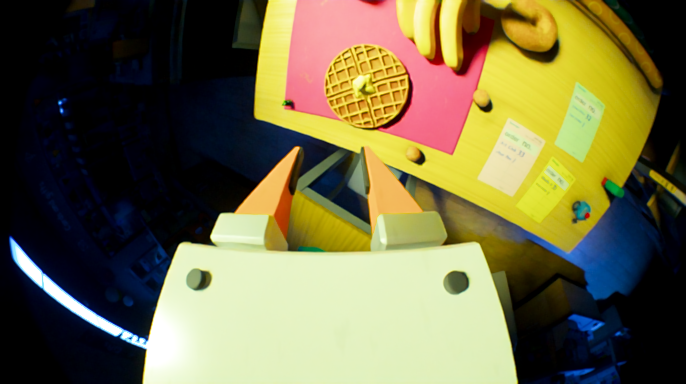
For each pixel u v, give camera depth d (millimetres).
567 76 165
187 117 2034
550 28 119
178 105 2003
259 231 55
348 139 427
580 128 193
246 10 550
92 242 1440
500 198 350
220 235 53
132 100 1430
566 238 300
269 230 57
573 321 692
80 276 951
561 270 1099
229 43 678
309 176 607
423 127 351
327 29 308
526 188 312
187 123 2098
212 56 635
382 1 243
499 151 307
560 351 598
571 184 250
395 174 1119
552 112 217
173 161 2621
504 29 178
